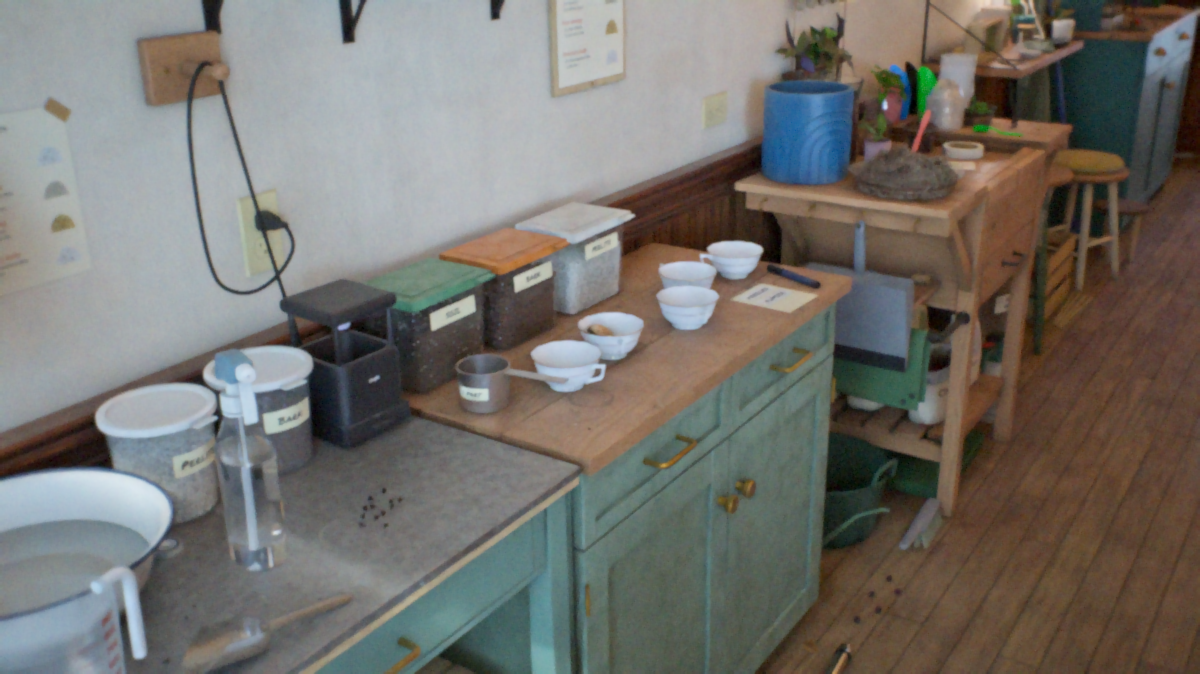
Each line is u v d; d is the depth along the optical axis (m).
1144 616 2.522
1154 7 5.539
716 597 2.016
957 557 2.754
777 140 2.627
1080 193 5.020
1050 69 4.931
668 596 1.874
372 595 1.240
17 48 1.282
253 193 1.516
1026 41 3.958
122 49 1.388
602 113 2.266
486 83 1.958
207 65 1.426
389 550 1.324
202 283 1.550
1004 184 2.735
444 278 1.747
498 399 1.661
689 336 1.932
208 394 1.406
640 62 2.345
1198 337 4.033
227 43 1.511
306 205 1.677
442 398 1.715
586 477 1.572
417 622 1.312
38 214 1.338
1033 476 3.120
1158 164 5.546
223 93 1.452
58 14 1.314
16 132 1.298
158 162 1.459
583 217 2.054
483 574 1.403
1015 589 2.626
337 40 1.666
